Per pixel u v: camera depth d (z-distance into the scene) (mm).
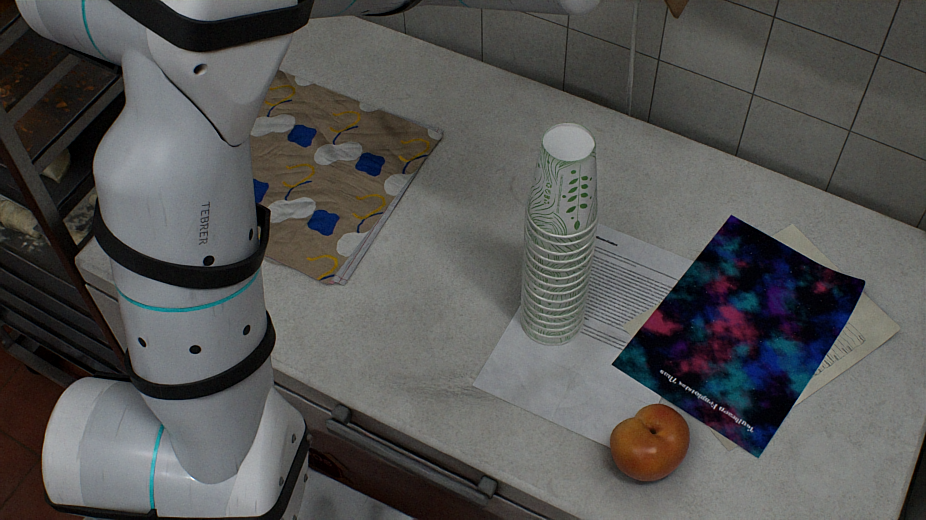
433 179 1406
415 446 1204
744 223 1362
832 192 1519
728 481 1143
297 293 1294
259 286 703
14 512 1994
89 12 579
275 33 598
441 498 1304
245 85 595
